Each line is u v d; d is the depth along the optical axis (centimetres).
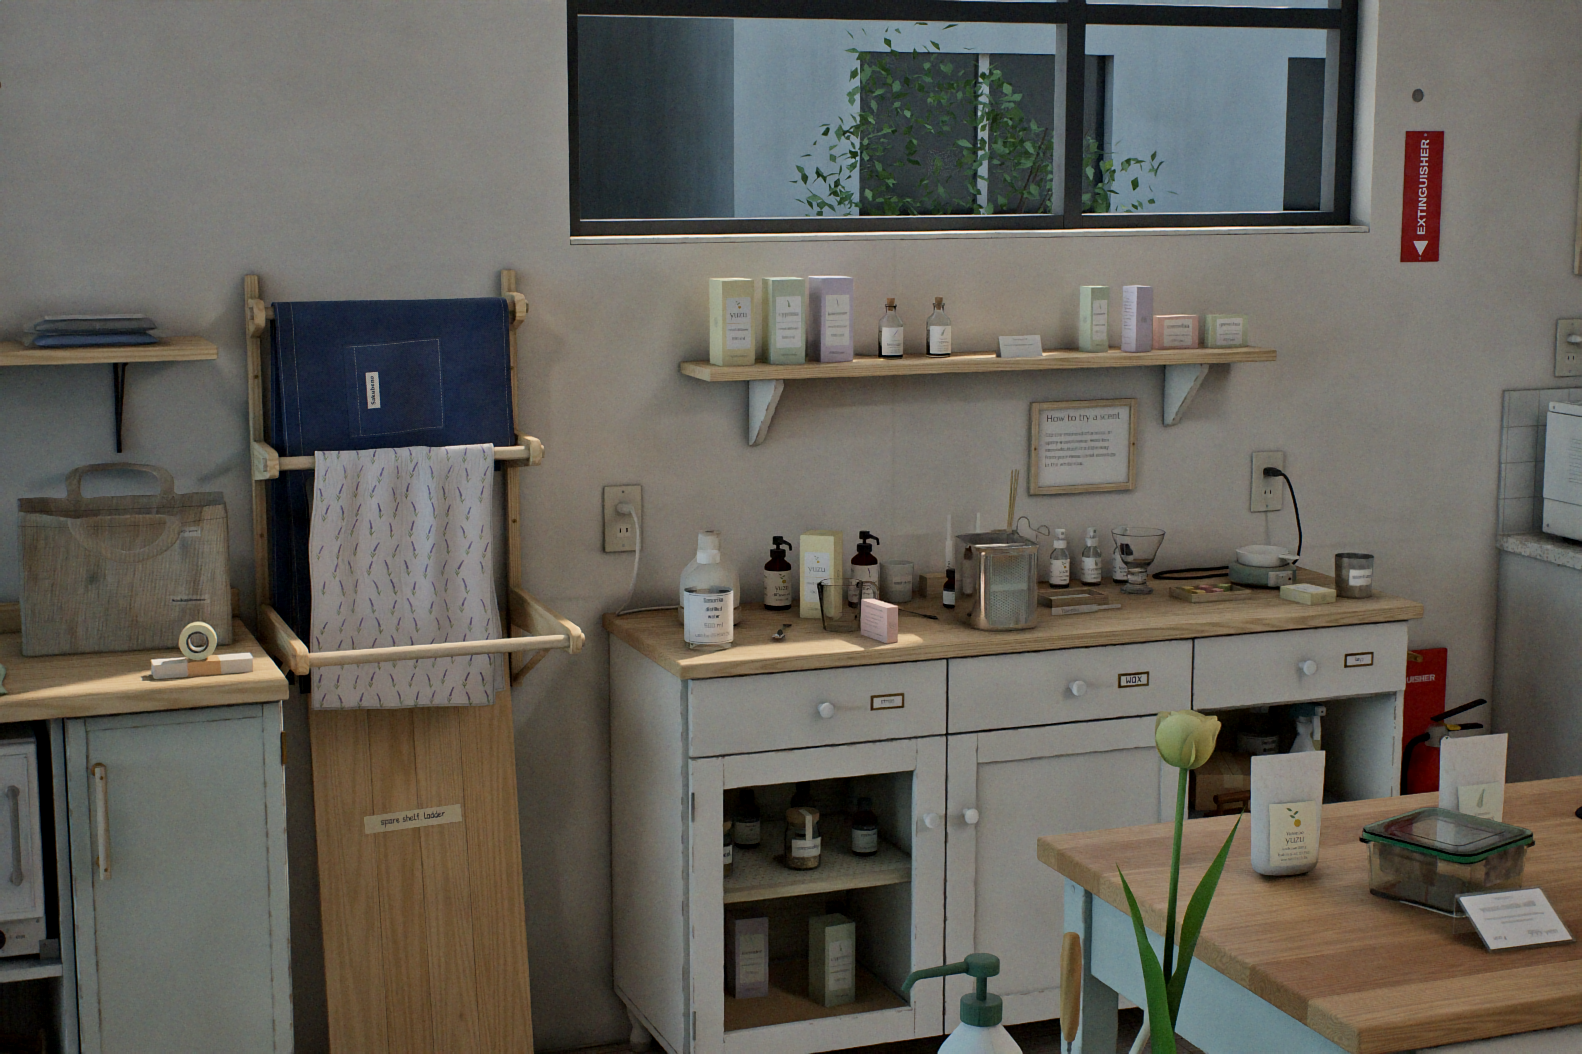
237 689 360.2
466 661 409.0
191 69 395.2
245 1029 371.8
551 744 435.6
